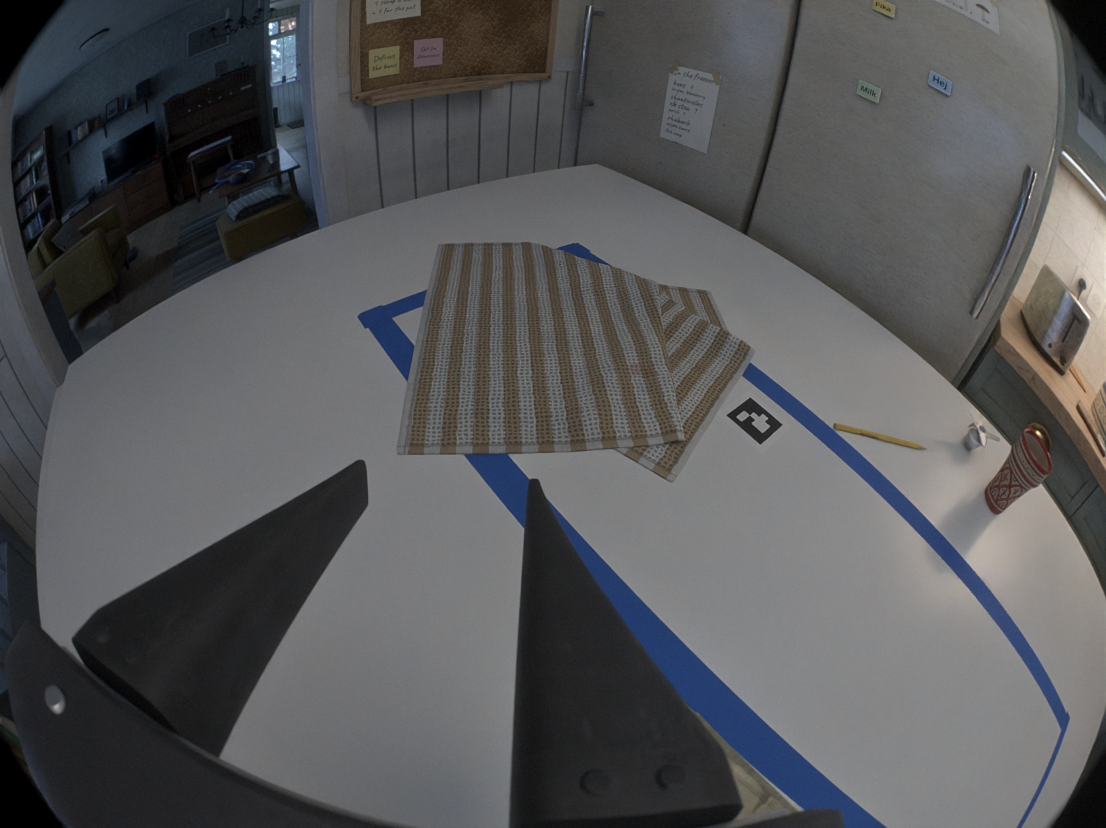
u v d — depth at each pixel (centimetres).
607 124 111.2
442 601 32.2
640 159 109.5
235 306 55.5
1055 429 50.4
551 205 82.1
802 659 29.9
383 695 26.5
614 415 45.2
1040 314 56.6
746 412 48.4
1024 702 20.0
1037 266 68.4
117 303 190.4
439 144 99.4
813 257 85.2
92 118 162.7
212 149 277.2
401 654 28.9
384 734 24.5
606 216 80.5
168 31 168.2
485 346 51.7
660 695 6.4
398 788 21.7
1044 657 23.1
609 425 44.4
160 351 48.1
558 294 60.1
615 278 61.0
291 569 9.5
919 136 51.1
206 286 59.5
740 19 64.6
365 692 26.4
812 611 32.8
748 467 43.2
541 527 12.1
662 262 69.8
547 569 10.1
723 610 33.1
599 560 35.7
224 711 5.6
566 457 42.5
